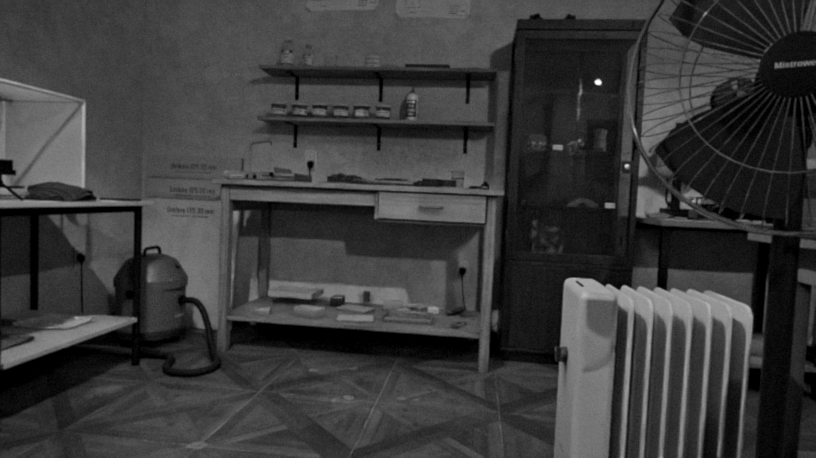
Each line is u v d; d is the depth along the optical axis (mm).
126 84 3059
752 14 698
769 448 711
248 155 3156
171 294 2648
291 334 3001
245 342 2804
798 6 657
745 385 1114
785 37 640
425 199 2452
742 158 708
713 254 2870
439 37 2991
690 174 738
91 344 2653
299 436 1752
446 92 3000
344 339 2946
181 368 2359
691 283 2890
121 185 3059
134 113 3143
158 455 1588
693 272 2886
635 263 2920
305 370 2404
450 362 2616
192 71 3174
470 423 1912
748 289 2856
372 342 2911
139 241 2345
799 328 1265
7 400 1936
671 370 1193
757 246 2841
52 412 1852
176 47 3179
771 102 683
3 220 2304
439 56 2996
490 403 2109
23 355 1778
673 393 1186
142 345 2672
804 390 2430
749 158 704
